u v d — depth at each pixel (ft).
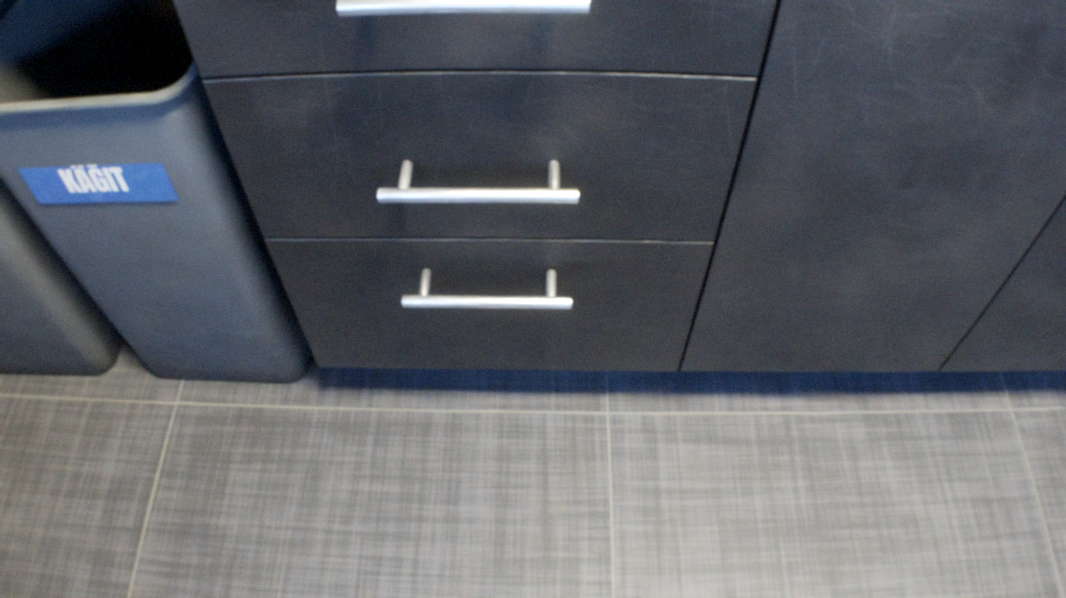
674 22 1.788
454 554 3.029
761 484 3.182
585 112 2.032
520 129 2.086
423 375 3.503
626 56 1.877
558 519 3.111
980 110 1.945
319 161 2.191
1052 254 2.434
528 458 3.267
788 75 1.901
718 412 3.384
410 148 2.149
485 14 1.785
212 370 3.389
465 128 2.086
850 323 2.812
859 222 2.351
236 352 3.243
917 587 2.898
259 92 1.978
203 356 3.285
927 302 2.690
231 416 3.383
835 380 3.465
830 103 1.968
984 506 3.085
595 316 2.807
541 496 3.169
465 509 3.138
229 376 3.429
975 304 2.692
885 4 1.702
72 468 3.222
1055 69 1.803
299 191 2.294
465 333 2.914
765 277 2.597
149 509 3.123
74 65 2.774
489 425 3.357
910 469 3.200
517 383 3.476
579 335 2.910
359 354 3.052
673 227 2.401
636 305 2.746
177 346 3.223
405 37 1.841
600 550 3.034
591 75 1.930
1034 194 2.199
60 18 2.645
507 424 3.360
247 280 2.816
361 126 2.082
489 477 3.219
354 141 2.128
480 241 2.477
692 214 2.350
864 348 2.952
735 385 3.458
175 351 3.260
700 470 3.225
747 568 2.976
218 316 3.008
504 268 2.588
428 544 3.052
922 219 2.325
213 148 2.324
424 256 2.543
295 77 1.941
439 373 3.508
